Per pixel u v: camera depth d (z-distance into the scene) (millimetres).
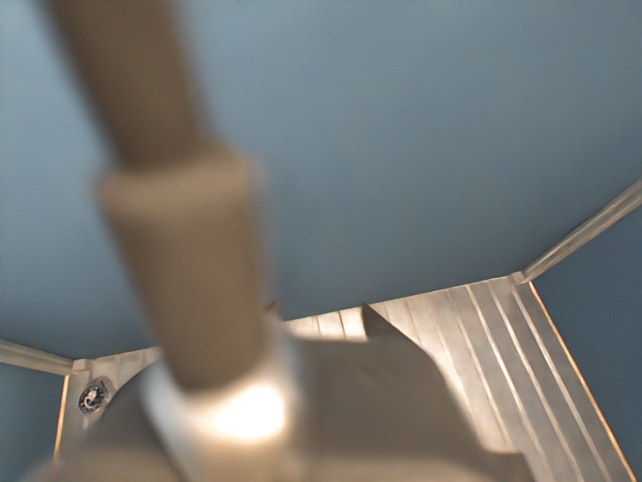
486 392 545
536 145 289
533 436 507
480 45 192
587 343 525
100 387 475
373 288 532
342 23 165
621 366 472
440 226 389
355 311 600
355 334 579
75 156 199
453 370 562
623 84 244
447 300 614
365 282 500
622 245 443
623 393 475
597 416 517
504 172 316
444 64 198
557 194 381
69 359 523
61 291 335
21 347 433
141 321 449
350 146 243
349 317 594
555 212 425
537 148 293
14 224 237
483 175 313
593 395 528
